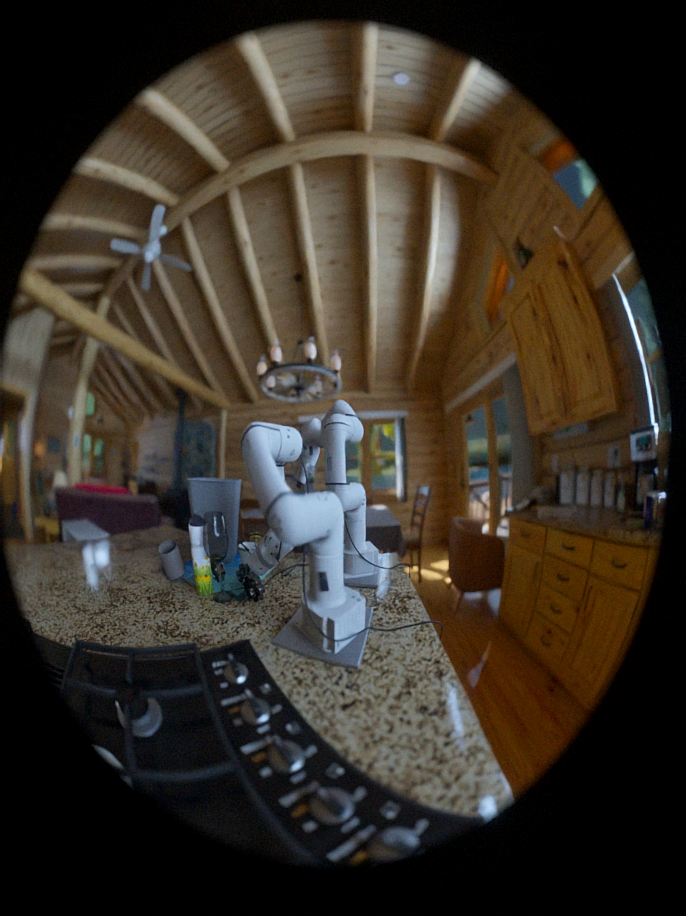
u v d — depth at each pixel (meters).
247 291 2.566
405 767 0.079
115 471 4.348
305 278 2.339
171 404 4.125
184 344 3.128
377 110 0.609
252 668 0.257
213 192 1.131
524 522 0.933
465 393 2.498
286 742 0.124
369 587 0.595
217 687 0.189
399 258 2.167
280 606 0.493
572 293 0.402
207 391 3.403
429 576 2.246
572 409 0.618
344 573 0.671
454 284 2.260
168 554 0.459
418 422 3.699
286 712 0.179
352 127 0.878
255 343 3.289
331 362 2.493
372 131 0.848
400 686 0.224
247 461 0.410
